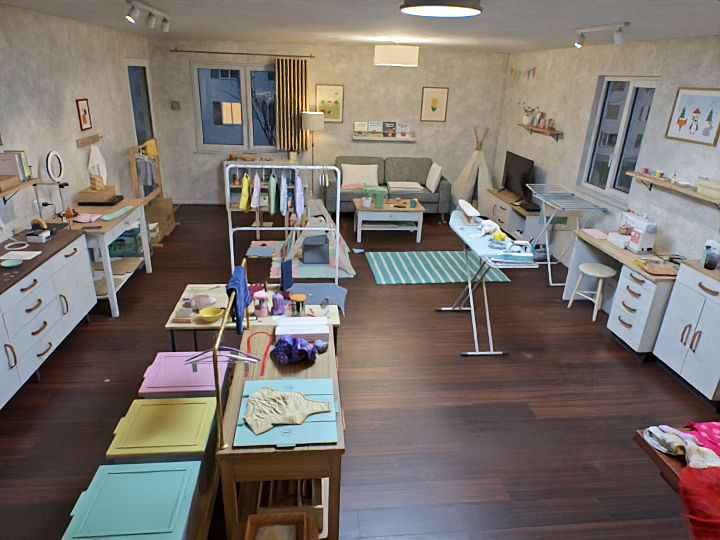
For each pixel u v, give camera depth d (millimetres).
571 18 3100
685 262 3496
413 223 6670
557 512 2502
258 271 5335
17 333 2988
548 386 3532
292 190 7935
